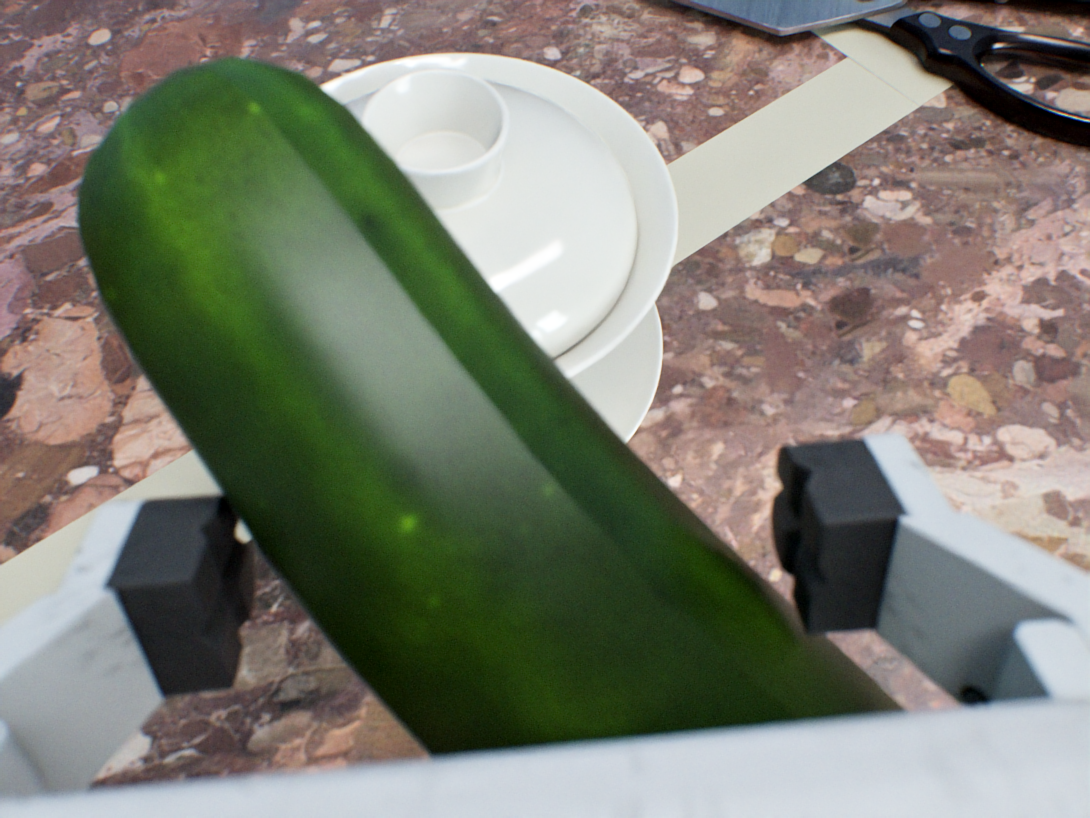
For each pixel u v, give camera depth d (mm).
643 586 99
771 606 112
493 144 177
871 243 273
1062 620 87
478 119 182
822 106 303
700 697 99
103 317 260
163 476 234
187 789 69
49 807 68
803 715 104
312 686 208
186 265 97
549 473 98
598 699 97
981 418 243
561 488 98
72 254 272
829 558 104
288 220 97
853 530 101
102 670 99
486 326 103
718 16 327
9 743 83
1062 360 252
